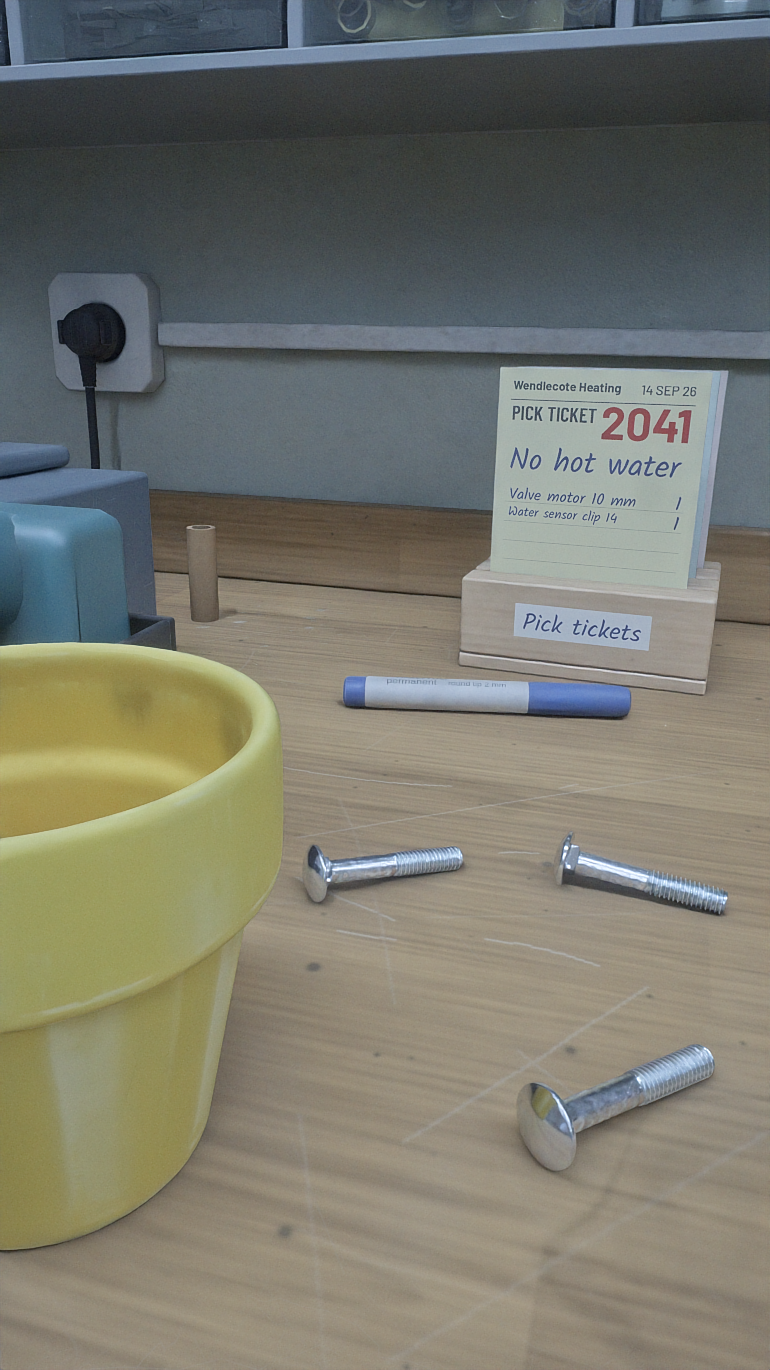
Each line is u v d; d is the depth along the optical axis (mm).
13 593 296
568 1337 170
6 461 440
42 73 494
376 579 683
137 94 519
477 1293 178
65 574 298
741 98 501
